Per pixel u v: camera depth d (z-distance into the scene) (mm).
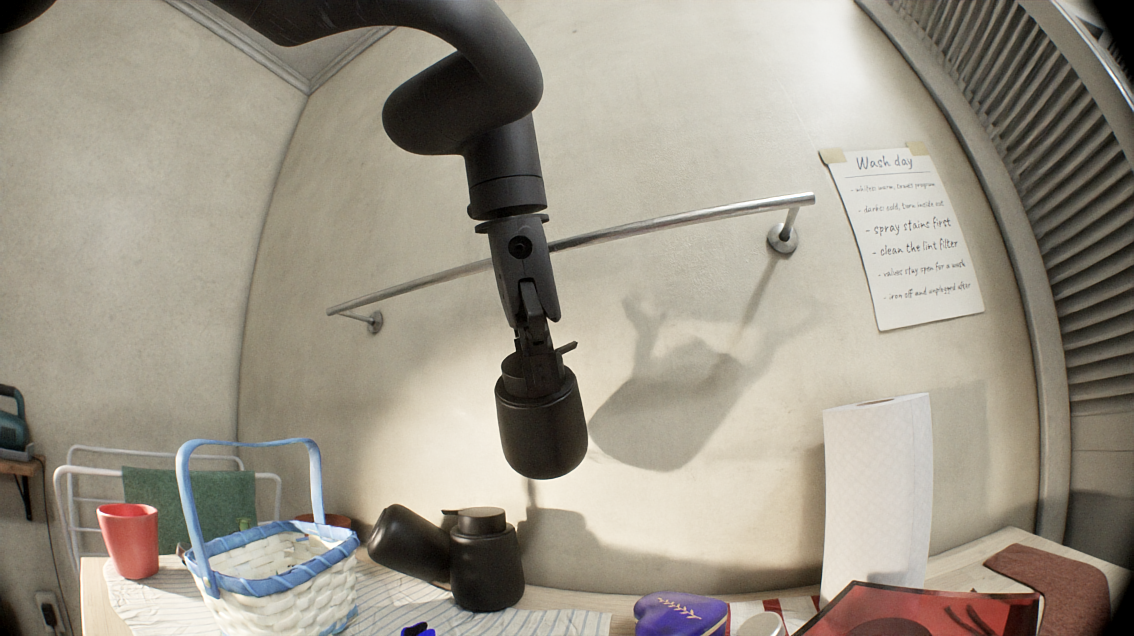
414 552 432
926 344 321
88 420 454
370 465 642
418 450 599
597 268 532
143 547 230
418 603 388
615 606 382
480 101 230
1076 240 143
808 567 332
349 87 1100
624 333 497
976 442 259
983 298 283
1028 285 229
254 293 1046
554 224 577
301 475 741
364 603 364
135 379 632
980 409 264
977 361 278
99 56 341
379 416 653
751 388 416
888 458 229
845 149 405
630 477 454
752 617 257
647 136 542
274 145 1172
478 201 325
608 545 444
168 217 761
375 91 979
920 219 341
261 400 890
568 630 331
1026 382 226
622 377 486
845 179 398
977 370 276
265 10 117
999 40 170
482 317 596
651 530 427
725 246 462
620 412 477
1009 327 254
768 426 397
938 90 315
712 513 401
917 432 220
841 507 261
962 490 255
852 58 409
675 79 542
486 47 188
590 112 597
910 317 335
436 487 570
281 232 1035
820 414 372
